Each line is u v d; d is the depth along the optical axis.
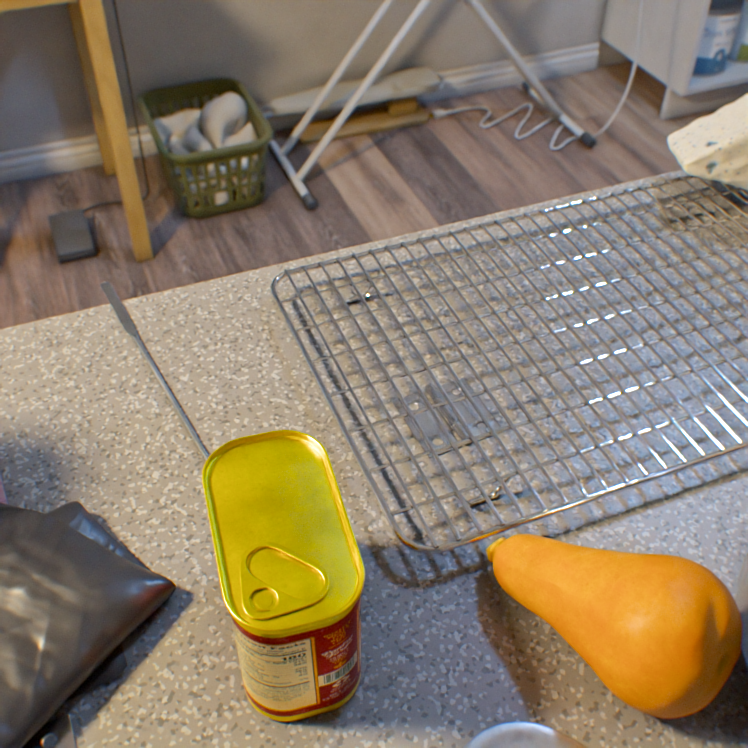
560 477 0.505
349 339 0.588
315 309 0.610
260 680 0.378
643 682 0.370
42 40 2.228
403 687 0.414
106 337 0.589
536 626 0.437
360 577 0.363
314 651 0.364
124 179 2.004
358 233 2.249
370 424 0.509
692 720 0.403
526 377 0.541
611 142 2.577
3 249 2.198
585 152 2.536
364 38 2.344
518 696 0.411
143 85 2.399
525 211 0.697
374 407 0.544
